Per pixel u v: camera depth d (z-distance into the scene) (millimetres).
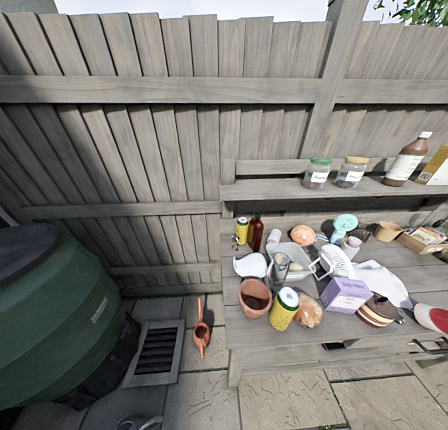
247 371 784
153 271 1125
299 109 624
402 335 449
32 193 756
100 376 768
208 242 1036
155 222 903
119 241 969
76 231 909
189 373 922
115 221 889
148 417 782
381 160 714
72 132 624
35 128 602
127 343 908
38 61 504
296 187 637
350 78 579
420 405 810
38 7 958
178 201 827
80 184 748
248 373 777
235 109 610
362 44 528
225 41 506
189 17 474
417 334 452
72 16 458
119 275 1127
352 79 561
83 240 951
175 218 900
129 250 1031
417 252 703
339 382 886
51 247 518
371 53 546
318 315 436
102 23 470
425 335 463
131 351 941
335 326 447
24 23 456
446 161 597
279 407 807
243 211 868
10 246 493
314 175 582
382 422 764
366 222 846
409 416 780
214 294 1359
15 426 761
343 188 623
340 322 456
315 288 553
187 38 491
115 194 782
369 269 578
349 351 837
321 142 681
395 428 749
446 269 623
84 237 934
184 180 764
